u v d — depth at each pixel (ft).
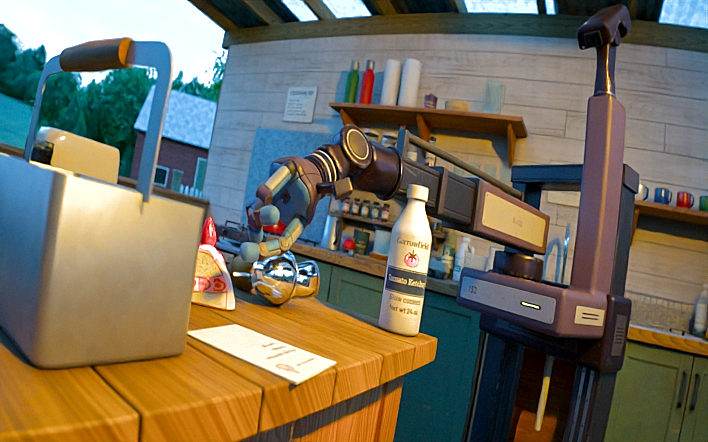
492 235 3.104
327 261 7.473
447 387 6.240
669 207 5.909
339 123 10.247
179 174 23.707
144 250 1.013
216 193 12.107
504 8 9.298
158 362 1.075
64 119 139.403
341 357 1.642
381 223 8.995
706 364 4.444
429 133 8.983
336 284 7.404
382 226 9.358
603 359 3.193
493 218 3.089
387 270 2.450
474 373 6.115
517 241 3.337
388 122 9.531
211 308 1.863
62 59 1.249
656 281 6.503
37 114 1.360
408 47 9.561
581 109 7.523
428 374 6.415
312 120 10.665
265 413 1.146
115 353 0.951
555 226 7.554
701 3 6.602
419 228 2.389
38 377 0.747
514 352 4.372
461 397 6.099
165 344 1.103
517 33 8.368
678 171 6.488
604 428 3.433
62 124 137.095
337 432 1.880
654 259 6.564
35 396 0.677
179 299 1.139
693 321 6.037
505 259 3.513
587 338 3.126
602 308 3.192
